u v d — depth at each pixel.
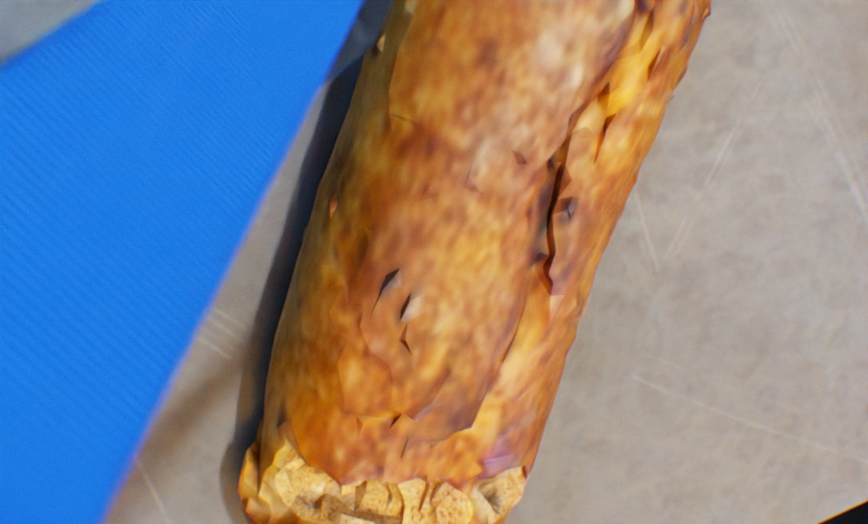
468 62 0.216
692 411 0.294
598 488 0.295
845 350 0.299
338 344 0.232
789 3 0.267
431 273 0.223
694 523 0.305
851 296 0.295
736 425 0.299
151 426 0.263
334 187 0.237
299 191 0.255
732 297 0.287
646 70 0.220
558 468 0.291
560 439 0.288
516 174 0.219
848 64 0.275
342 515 0.251
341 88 0.250
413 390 0.229
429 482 0.240
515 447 0.245
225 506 0.273
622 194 0.233
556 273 0.229
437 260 0.222
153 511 0.269
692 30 0.227
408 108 0.221
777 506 0.309
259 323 0.262
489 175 0.218
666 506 0.301
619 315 0.282
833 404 0.304
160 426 0.264
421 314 0.225
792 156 0.279
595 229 0.230
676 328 0.286
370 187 0.226
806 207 0.284
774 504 0.309
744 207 0.280
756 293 0.288
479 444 0.240
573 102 0.217
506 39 0.213
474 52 0.215
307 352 0.238
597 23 0.212
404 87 0.222
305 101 0.050
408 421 0.232
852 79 0.277
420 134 0.220
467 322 0.226
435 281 0.223
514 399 0.237
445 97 0.217
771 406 0.299
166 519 0.271
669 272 0.281
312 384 0.238
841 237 0.289
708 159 0.275
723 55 0.268
